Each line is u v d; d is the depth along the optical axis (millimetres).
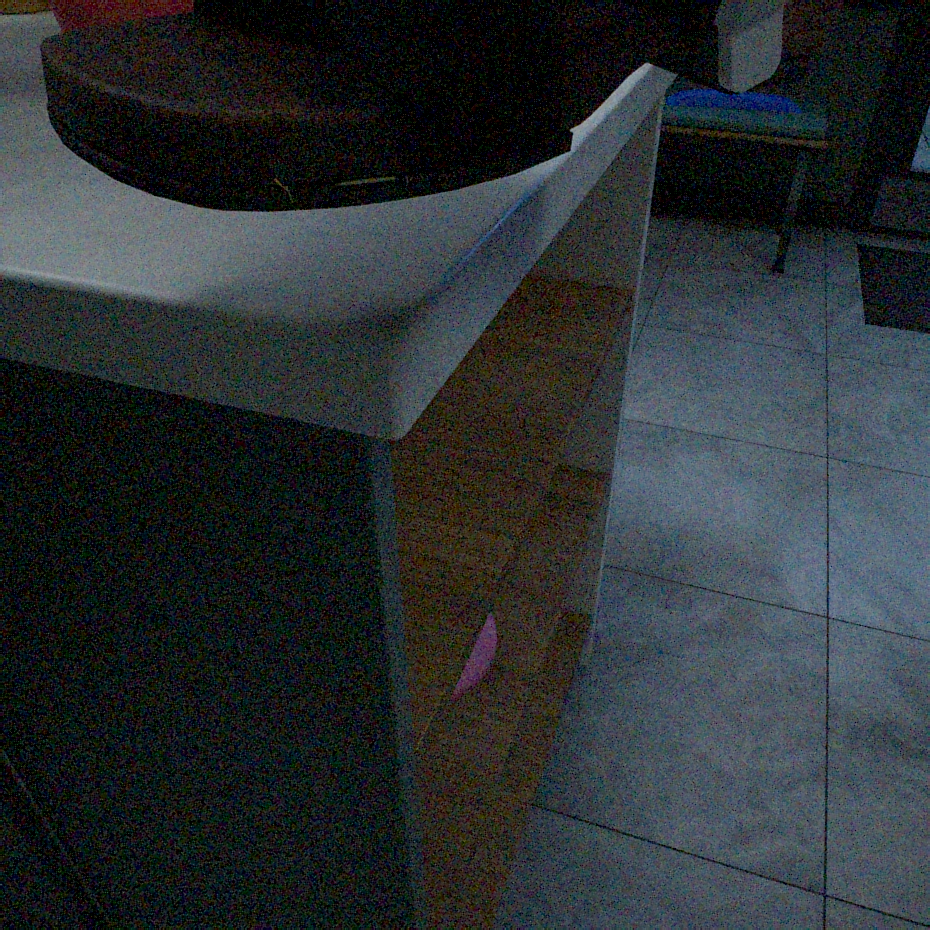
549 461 630
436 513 578
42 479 345
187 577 350
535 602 862
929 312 2327
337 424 247
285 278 252
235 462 296
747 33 196
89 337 262
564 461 1062
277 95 170
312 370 238
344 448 273
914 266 2607
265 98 167
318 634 341
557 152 195
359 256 267
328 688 363
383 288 246
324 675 358
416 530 563
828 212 2874
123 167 169
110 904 686
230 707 405
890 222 2829
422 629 489
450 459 631
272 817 465
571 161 380
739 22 190
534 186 332
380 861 450
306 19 214
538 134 184
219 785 464
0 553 395
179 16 206
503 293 315
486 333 804
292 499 297
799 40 241
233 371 249
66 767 532
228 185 166
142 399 293
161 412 294
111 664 422
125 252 270
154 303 244
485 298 294
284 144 160
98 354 265
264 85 175
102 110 166
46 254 268
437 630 489
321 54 193
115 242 277
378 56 163
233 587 343
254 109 158
